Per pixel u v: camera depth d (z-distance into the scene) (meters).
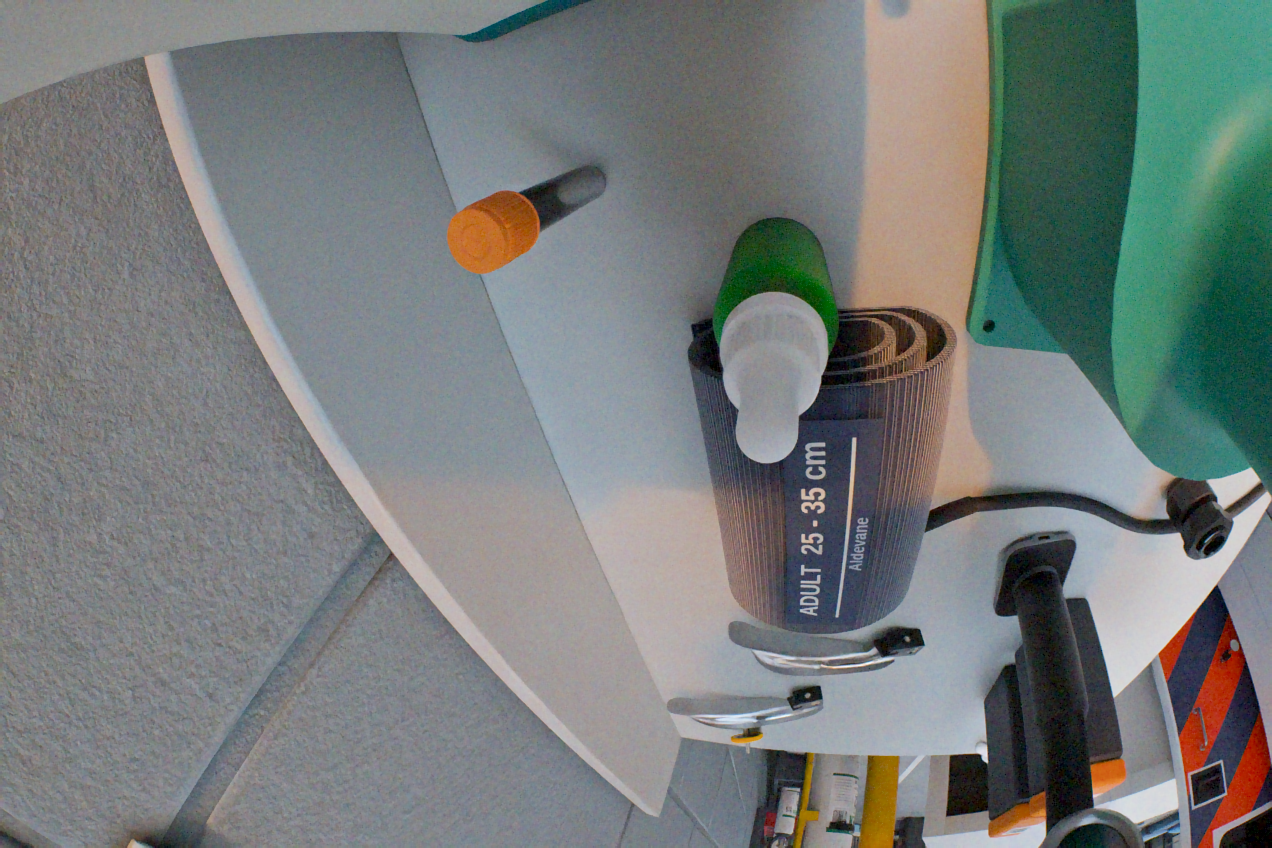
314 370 0.126
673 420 0.216
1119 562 0.173
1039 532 0.183
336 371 0.133
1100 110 0.054
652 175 0.155
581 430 0.237
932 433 0.132
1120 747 0.118
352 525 0.164
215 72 0.082
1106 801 0.745
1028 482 0.171
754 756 1.634
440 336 0.177
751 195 0.149
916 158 0.122
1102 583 0.184
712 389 0.148
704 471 0.228
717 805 0.900
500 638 0.202
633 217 0.166
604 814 0.352
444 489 0.177
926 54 0.102
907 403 0.122
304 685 0.136
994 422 0.163
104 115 0.069
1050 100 0.072
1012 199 0.105
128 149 0.080
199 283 0.110
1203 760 0.500
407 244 0.160
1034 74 0.075
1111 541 0.168
